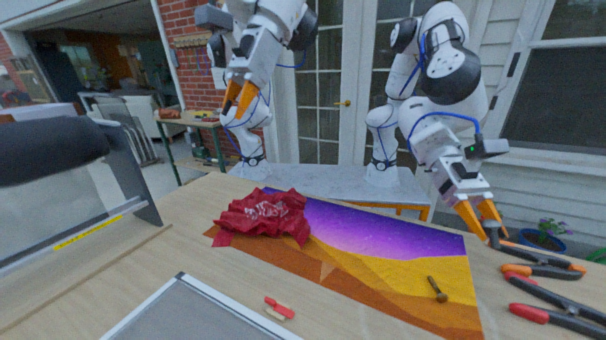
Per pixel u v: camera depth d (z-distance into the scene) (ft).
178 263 1.681
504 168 4.861
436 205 5.913
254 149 3.599
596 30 11.754
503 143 1.104
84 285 1.528
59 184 1.436
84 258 1.702
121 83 21.230
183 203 2.445
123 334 1.216
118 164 1.841
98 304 1.399
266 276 1.555
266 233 1.955
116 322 1.295
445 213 5.866
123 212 1.730
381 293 1.412
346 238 1.872
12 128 1.312
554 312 1.214
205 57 7.348
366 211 2.213
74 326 1.280
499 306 1.320
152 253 1.781
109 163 1.920
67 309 1.374
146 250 1.813
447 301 1.353
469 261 1.626
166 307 1.369
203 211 2.296
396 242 1.816
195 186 2.799
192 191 2.685
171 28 7.492
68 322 1.302
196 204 2.420
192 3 6.707
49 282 1.512
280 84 6.853
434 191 5.679
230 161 8.050
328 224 2.045
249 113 3.316
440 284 1.459
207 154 8.479
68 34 18.335
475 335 1.179
